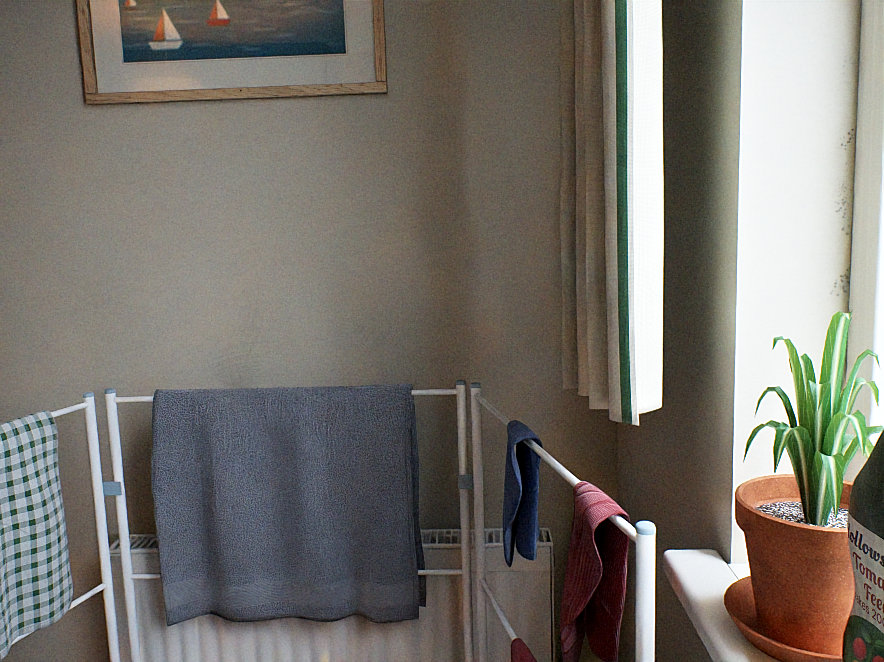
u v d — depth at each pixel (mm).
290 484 1212
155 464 1218
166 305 1353
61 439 1395
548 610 1306
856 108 692
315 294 1340
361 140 1300
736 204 714
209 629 1329
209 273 1342
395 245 1323
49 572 1115
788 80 691
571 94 829
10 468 1058
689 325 881
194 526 1243
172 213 1329
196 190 1322
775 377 730
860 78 683
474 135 1292
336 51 1275
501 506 1383
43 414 1122
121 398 1229
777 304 720
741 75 692
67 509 1414
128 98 1287
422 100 1287
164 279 1346
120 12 1278
